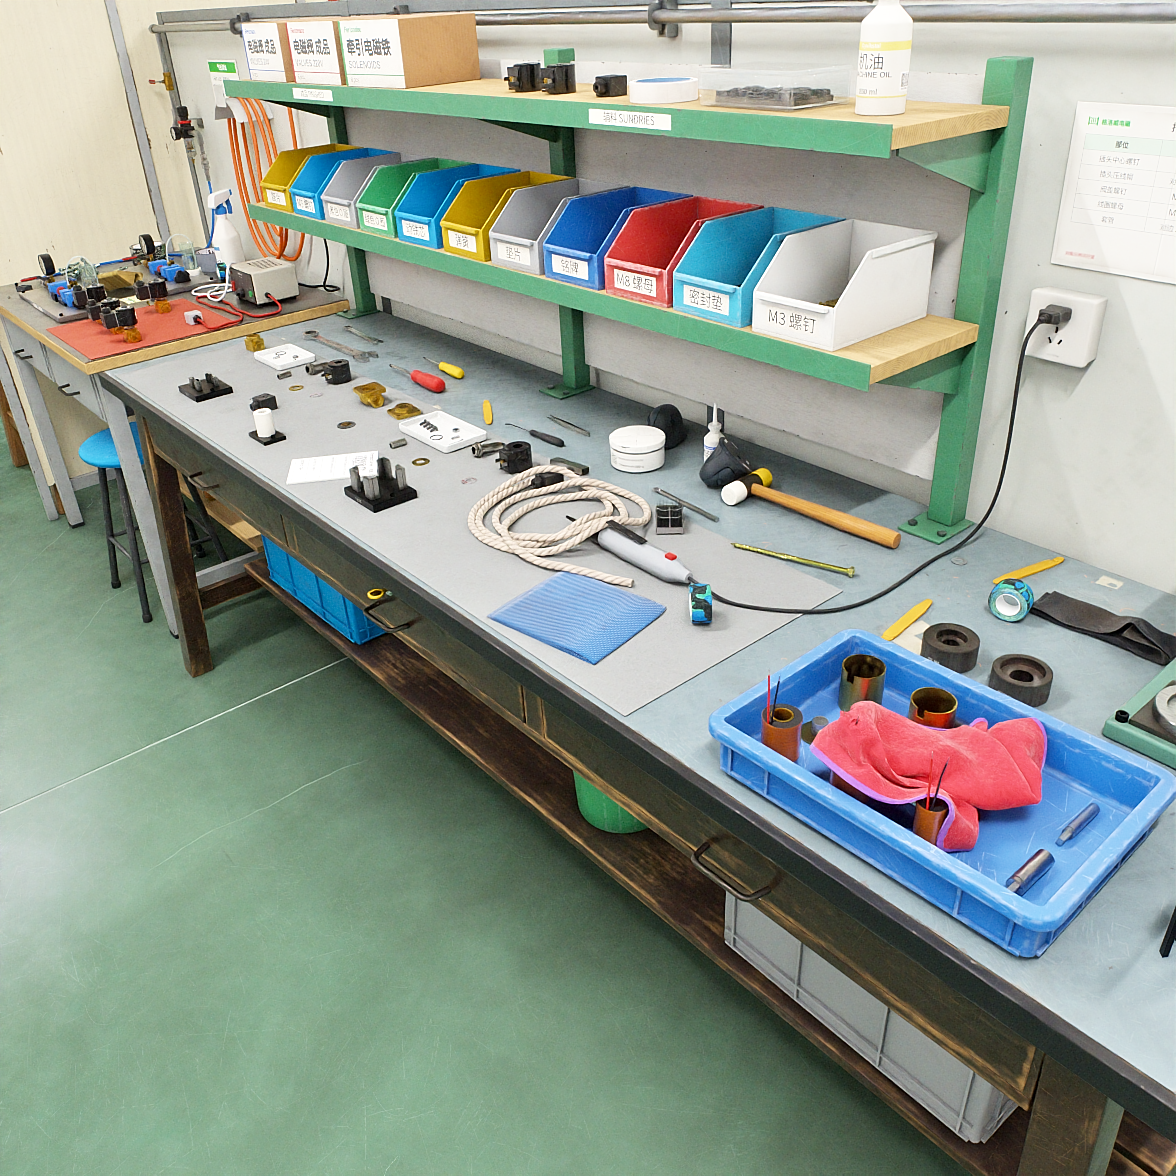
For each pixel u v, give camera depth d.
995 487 1.494
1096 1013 0.794
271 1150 1.559
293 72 2.055
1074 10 1.138
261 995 1.807
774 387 1.678
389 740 2.407
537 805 1.837
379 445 1.854
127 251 3.372
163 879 2.057
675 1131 1.557
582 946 1.868
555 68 1.534
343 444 1.866
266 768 2.340
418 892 1.998
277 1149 1.560
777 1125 1.557
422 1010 1.766
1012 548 1.428
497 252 1.715
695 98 1.396
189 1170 1.537
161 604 2.999
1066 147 1.243
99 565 3.227
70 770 2.365
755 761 0.987
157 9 3.164
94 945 1.919
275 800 2.246
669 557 1.371
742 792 1.031
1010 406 1.428
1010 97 1.191
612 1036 1.705
